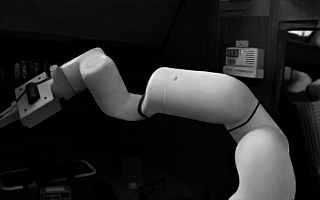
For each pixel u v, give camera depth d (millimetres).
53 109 555
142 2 951
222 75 418
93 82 510
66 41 1104
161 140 1202
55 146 1302
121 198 912
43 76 597
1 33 750
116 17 927
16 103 568
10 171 999
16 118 565
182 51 1069
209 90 402
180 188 1024
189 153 1047
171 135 1140
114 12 908
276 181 324
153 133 1254
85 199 879
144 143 1323
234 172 860
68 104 1080
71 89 571
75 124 1381
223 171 901
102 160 1254
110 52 1528
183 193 983
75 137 1381
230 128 500
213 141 939
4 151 1128
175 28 1101
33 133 1222
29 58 1207
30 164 833
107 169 1154
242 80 830
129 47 1393
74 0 786
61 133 1331
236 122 487
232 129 488
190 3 1020
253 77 746
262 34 762
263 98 767
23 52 1185
